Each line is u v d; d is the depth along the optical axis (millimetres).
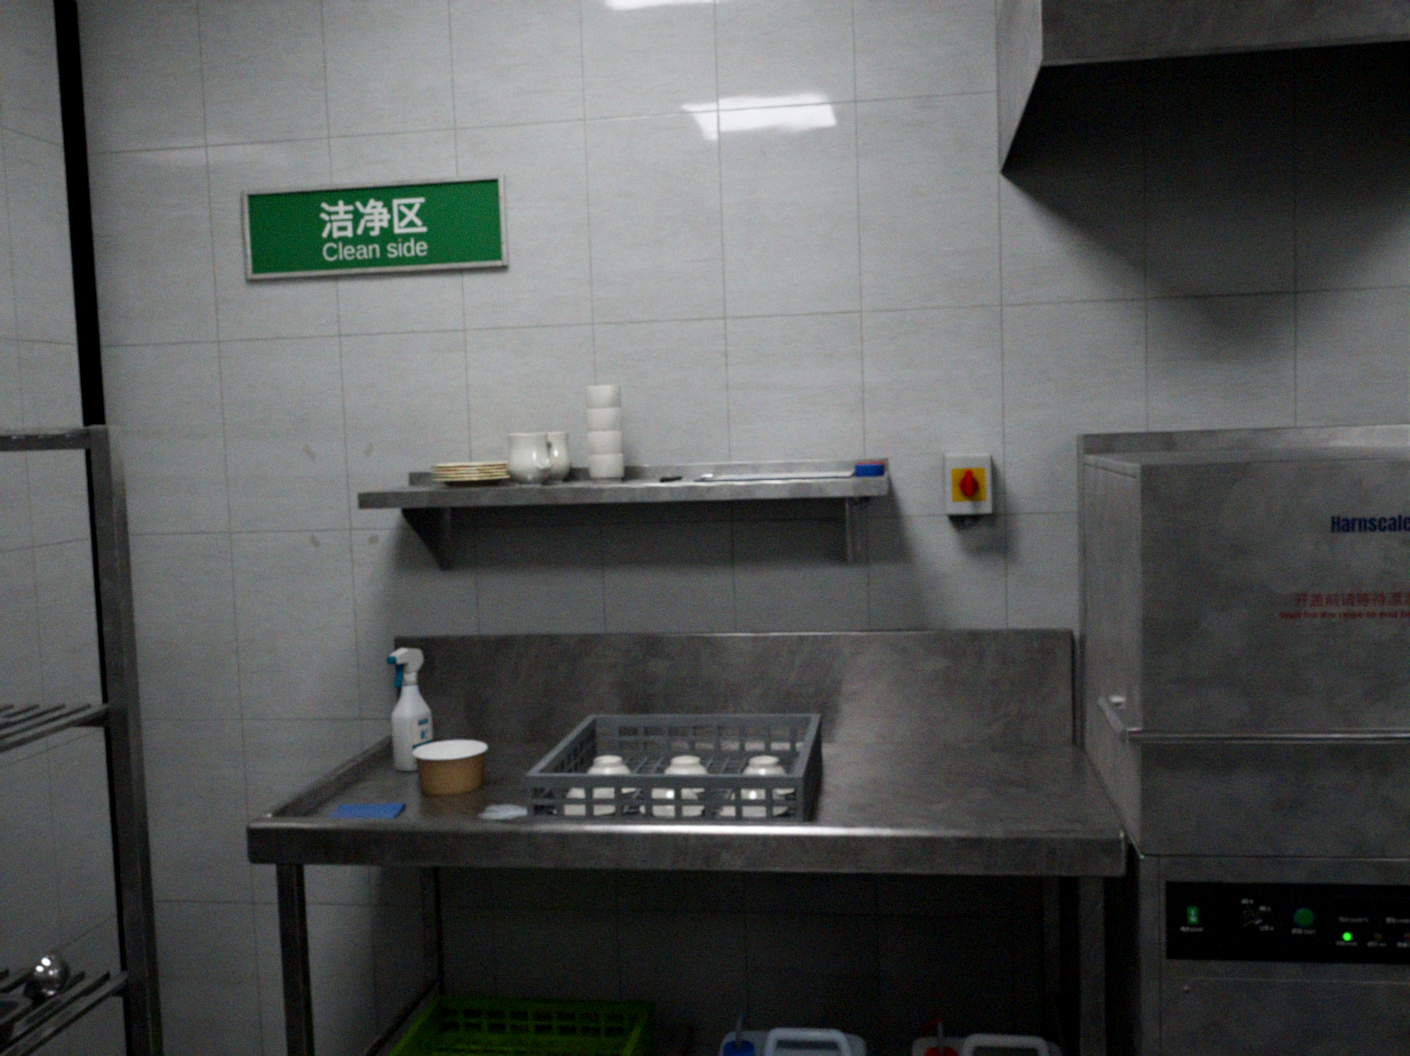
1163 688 2136
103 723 2332
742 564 3011
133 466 3203
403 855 2365
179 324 3158
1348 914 2121
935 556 2948
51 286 3014
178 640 3222
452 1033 3021
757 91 2924
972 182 2874
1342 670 2094
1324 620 2092
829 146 2911
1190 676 2128
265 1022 3270
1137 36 1935
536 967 3158
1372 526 2071
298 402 3131
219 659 3211
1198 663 2125
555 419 3046
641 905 3109
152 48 3114
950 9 2852
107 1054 3154
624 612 3059
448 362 3072
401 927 3199
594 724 2868
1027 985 2994
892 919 3026
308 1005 2450
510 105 3004
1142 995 2184
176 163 3127
